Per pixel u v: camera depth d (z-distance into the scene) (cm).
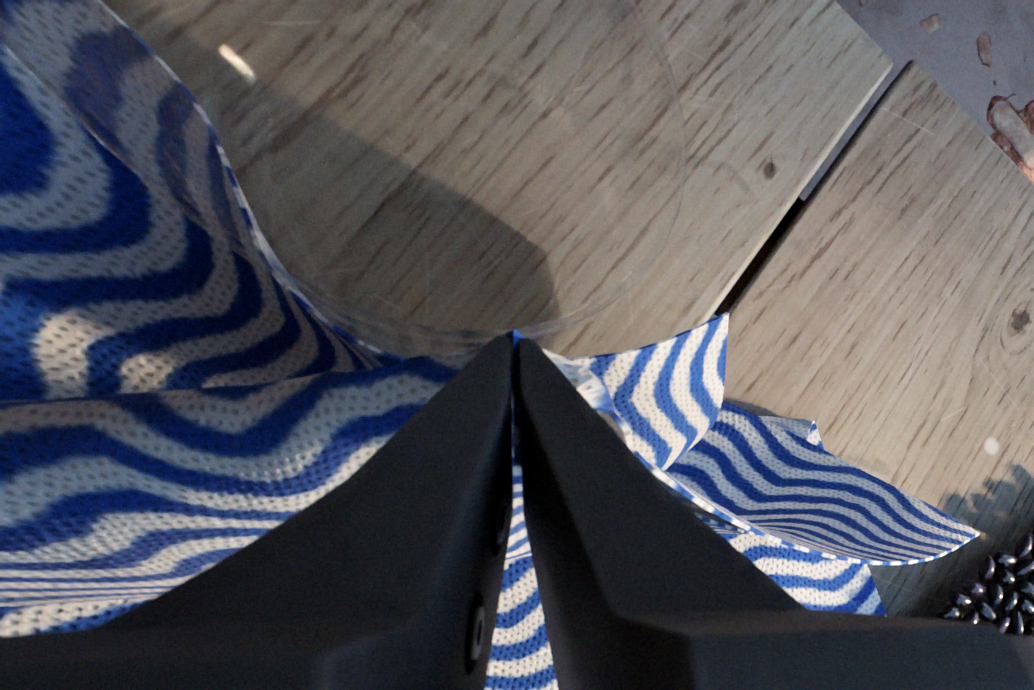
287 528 7.0
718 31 28.0
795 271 29.1
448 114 24.6
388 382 11.8
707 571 7.9
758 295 28.5
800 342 29.2
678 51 27.5
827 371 29.6
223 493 13.7
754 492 25.1
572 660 9.2
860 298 30.1
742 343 28.3
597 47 26.4
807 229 29.3
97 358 20.6
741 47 28.4
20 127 20.2
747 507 24.5
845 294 29.9
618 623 6.9
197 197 20.8
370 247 23.8
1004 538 32.8
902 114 30.9
